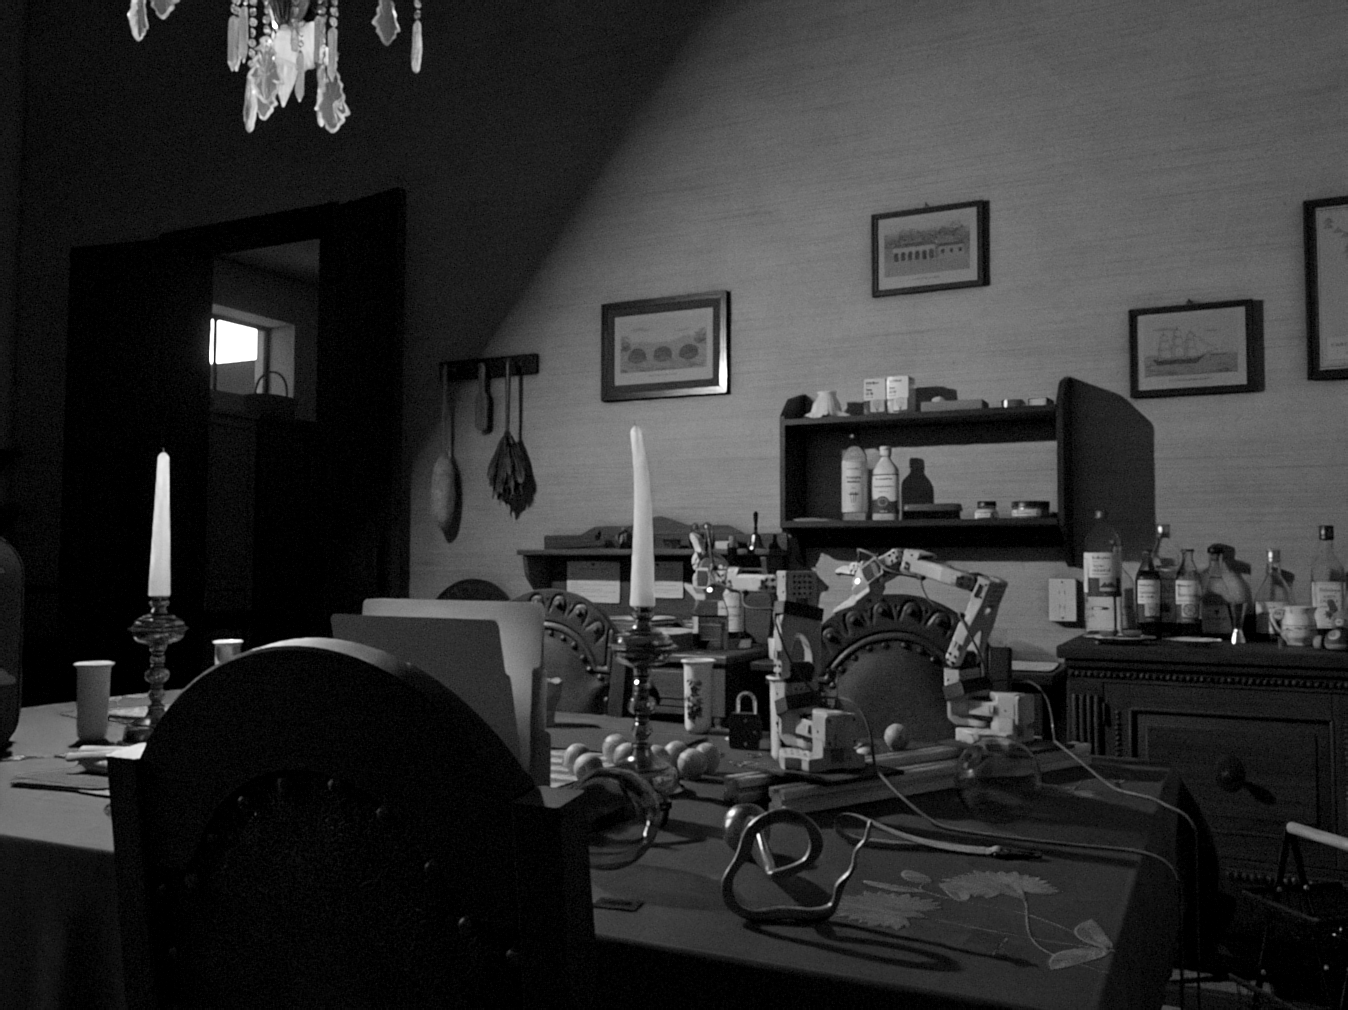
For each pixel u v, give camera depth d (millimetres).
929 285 3308
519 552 3686
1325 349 2852
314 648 736
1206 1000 2459
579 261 3871
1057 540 3113
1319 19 2909
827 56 3506
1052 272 3172
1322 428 2858
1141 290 3065
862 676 2004
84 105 5084
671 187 3727
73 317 4850
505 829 679
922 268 3325
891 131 3402
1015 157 3234
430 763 700
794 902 983
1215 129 3004
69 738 1883
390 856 726
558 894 662
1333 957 2714
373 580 3993
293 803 759
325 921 760
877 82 3429
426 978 721
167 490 1866
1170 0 3071
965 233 3274
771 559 3354
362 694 719
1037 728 2755
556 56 3958
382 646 1492
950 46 3335
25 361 5177
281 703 751
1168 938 1330
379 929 736
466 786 689
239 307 8071
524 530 3914
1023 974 812
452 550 4047
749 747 1790
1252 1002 2204
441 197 4152
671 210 3722
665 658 1457
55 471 5042
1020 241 3215
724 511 3581
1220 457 2958
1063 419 2966
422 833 708
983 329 3249
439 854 704
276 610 7655
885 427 3345
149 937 826
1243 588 2918
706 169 3673
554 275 3914
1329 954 2718
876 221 3389
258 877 781
